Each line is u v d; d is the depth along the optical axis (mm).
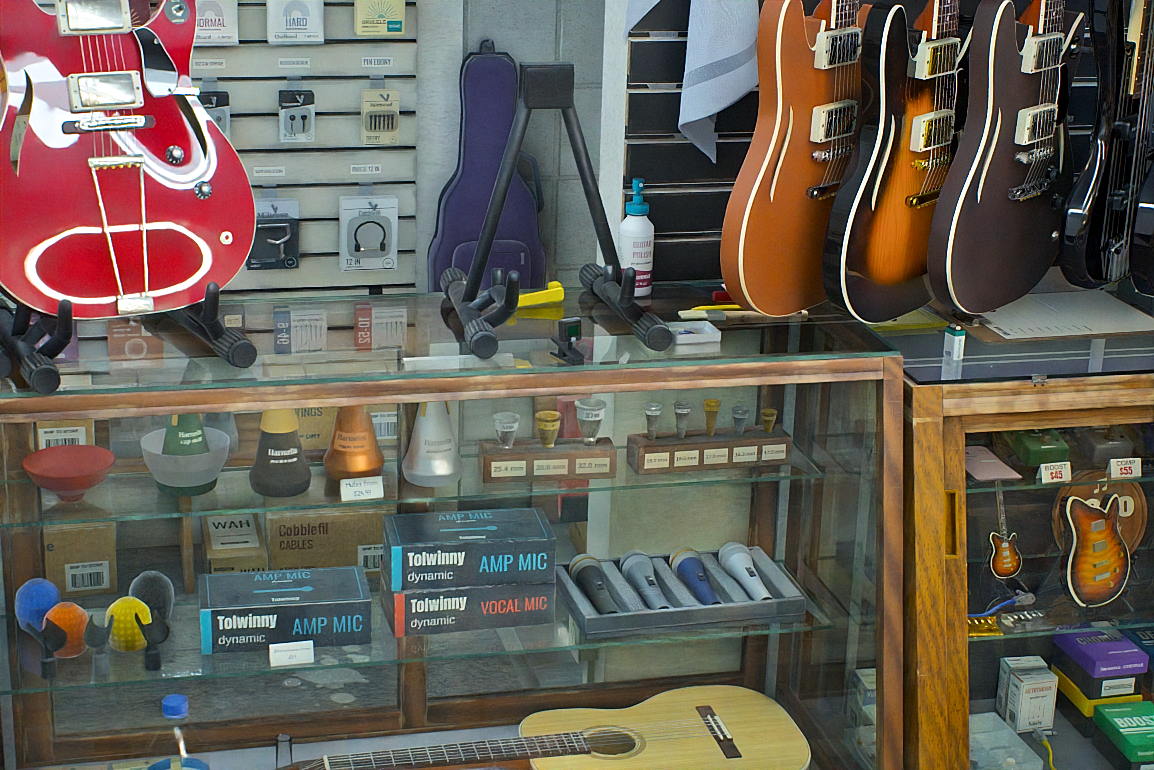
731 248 2592
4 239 2466
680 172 2991
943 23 2626
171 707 2664
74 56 2514
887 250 2686
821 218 2705
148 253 2547
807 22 2613
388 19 4087
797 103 2594
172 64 2565
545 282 4435
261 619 2799
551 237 4409
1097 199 2690
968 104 2653
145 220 2543
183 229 2568
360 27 4078
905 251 2727
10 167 2472
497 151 4240
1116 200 2749
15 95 2479
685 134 2933
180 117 2576
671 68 2936
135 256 2539
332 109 4180
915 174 2691
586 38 4278
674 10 2909
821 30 2601
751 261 2606
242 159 4170
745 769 2881
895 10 2549
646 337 2692
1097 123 2688
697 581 2983
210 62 4090
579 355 2641
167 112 2568
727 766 2888
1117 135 2707
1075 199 2690
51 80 2499
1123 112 2709
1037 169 2777
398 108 4153
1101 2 2606
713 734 2953
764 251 2622
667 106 2953
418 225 4324
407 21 4158
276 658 2773
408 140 4239
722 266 2614
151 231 2547
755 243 2602
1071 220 2692
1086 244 2699
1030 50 2655
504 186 2759
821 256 2739
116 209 2526
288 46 4117
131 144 2539
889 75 2580
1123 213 2800
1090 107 3113
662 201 2999
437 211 4273
